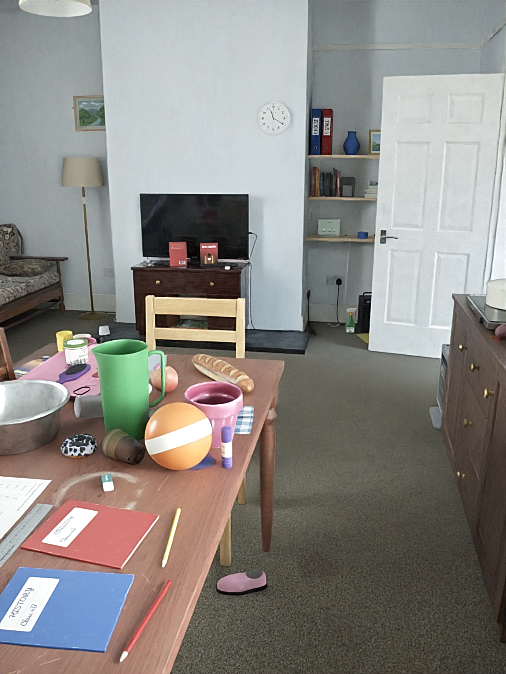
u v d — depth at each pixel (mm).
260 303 4853
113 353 1431
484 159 3797
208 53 4341
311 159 4917
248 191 4597
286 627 1789
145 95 4514
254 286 4818
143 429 1407
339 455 2871
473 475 2157
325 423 3227
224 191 4630
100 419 1522
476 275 4021
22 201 5488
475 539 2055
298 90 4309
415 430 3139
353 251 5084
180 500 1156
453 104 3776
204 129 4514
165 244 4712
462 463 2375
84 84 5060
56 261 5420
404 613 1843
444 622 1802
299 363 4196
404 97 3878
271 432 1995
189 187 4670
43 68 5080
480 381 2136
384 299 4307
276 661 1661
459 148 3838
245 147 4501
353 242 5061
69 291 5678
